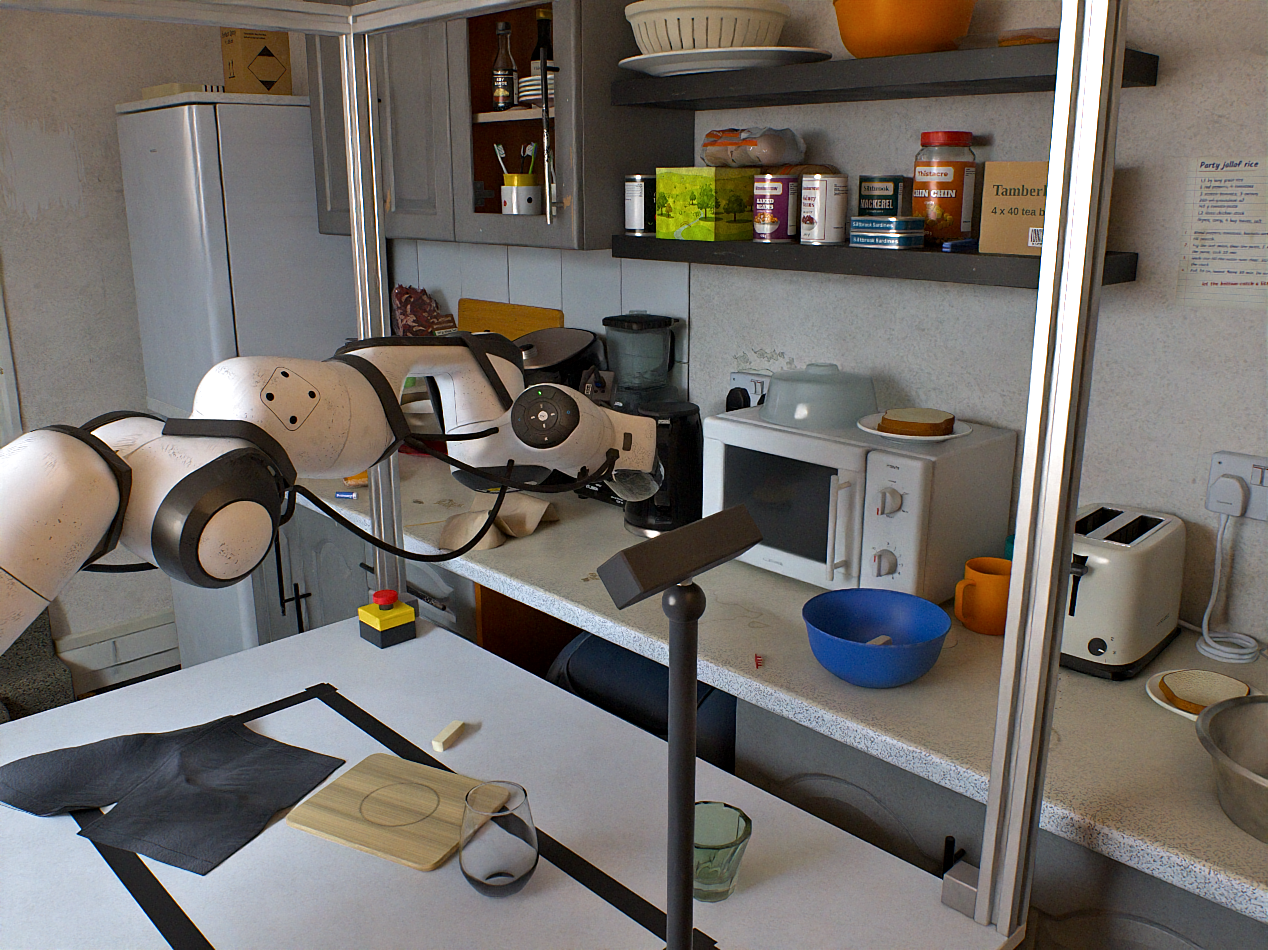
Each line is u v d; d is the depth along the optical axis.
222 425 0.884
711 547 0.654
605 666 1.812
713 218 1.813
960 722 1.335
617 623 1.647
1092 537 1.452
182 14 1.440
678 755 0.684
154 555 0.833
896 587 1.631
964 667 1.487
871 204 1.780
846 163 1.904
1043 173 1.460
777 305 2.077
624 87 1.933
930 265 1.558
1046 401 0.938
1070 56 0.860
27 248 2.953
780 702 1.423
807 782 1.471
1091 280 0.907
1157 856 1.079
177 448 0.863
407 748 1.432
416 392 2.784
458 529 1.978
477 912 1.107
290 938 1.066
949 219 1.674
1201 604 1.597
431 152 2.272
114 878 1.155
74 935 1.064
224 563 0.839
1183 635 1.585
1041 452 0.950
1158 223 1.541
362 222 1.693
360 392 0.984
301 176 2.747
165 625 3.413
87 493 0.792
